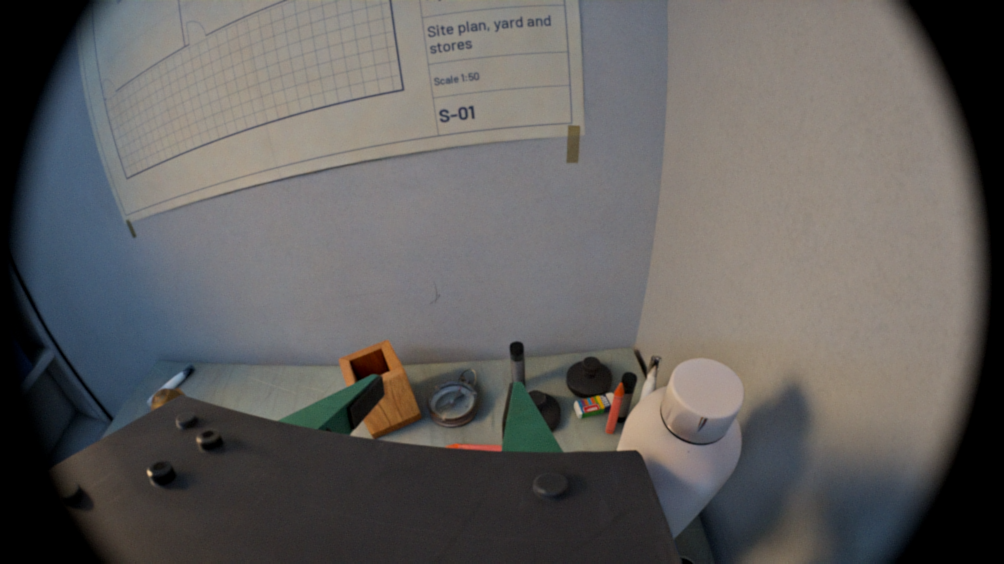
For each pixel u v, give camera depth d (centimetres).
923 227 10.5
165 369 58.5
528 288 55.2
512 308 57.1
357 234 49.6
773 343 25.3
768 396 25.6
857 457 14.5
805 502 18.5
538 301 56.6
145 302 55.0
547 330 59.8
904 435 10.9
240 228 48.0
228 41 33.0
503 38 36.6
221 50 33.5
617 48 37.4
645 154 44.6
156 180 41.9
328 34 34.7
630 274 54.5
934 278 9.9
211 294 54.3
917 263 11.1
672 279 46.0
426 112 41.0
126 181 41.2
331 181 45.3
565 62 38.3
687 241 40.8
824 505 16.4
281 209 46.9
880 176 13.2
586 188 47.1
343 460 6.2
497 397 53.1
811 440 19.4
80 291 52.9
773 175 23.8
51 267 48.6
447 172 45.5
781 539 20.1
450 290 55.0
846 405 16.4
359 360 47.8
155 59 31.8
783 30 18.1
